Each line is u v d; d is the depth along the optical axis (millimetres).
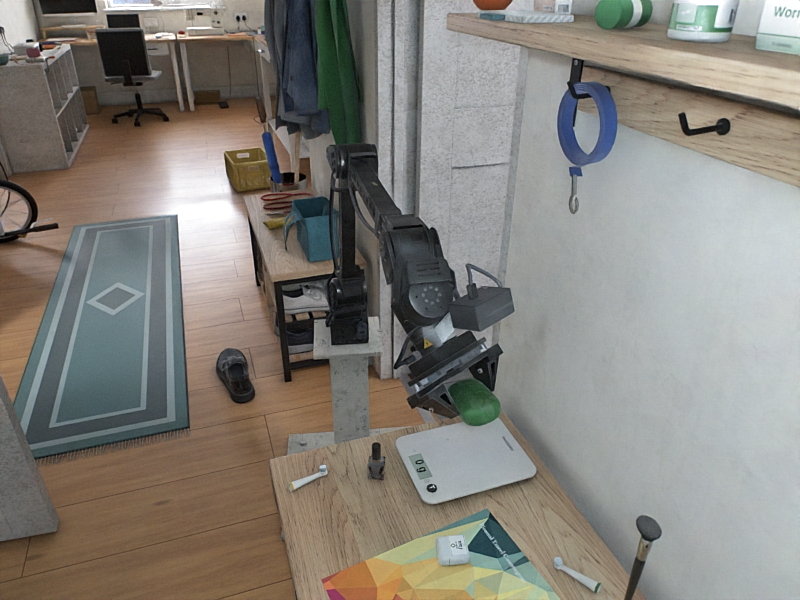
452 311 704
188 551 1581
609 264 850
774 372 617
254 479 1809
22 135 4372
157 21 6464
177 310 2683
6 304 2728
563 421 1038
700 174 669
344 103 1851
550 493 1023
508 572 887
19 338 2479
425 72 1714
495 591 859
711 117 626
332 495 1015
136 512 1692
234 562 1553
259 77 7094
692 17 498
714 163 649
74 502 1720
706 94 633
